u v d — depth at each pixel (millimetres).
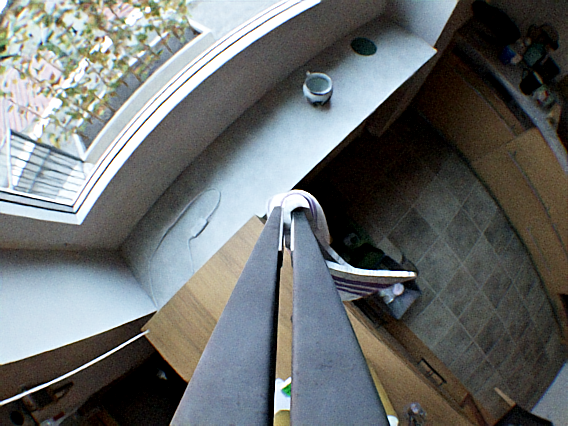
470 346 1329
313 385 56
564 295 941
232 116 676
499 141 1013
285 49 583
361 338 484
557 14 324
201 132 625
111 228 592
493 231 1433
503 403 1084
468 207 1484
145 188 607
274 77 663
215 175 686
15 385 162
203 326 522
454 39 795
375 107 667
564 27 339
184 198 687
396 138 1605
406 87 1005
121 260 675
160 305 652
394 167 1581
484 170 1297
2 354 133
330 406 51
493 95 842
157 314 536
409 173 1565
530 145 803
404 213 1535
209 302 528
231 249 539
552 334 1158
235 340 69
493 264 1399
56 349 262
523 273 1340
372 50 690
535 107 650
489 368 1258
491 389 1208
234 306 80
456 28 712
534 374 1119
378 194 1569
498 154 1084
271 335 71
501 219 1434
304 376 59
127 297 575
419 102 1417
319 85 657
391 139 1608
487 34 680
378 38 701
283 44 558
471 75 881
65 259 443
